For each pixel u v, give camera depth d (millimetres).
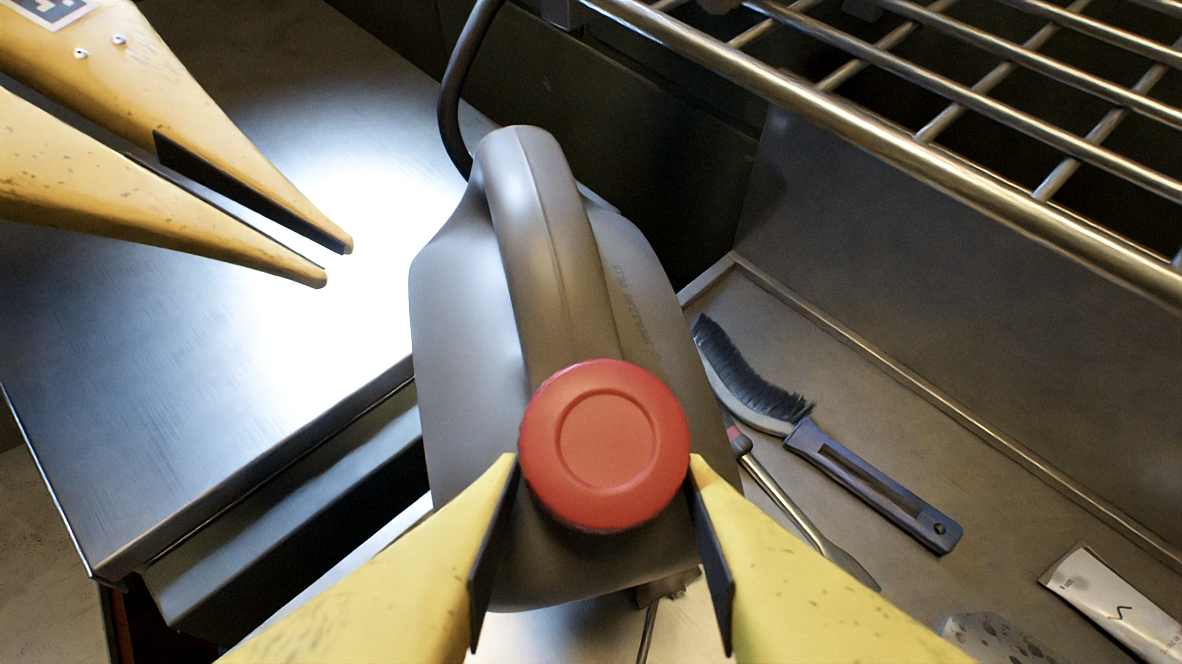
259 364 555
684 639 446
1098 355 430
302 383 543
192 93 198
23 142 170
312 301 596
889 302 536
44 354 562
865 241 518
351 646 89
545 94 782
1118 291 397
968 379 522
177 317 586
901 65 169
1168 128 355
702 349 577
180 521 483
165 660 1027
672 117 641
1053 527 492
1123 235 381
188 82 199
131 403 532
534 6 701
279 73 817
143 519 474
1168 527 465
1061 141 151
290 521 505
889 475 517
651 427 148
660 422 148
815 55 488
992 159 435
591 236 183
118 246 639
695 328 585
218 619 499
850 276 552
